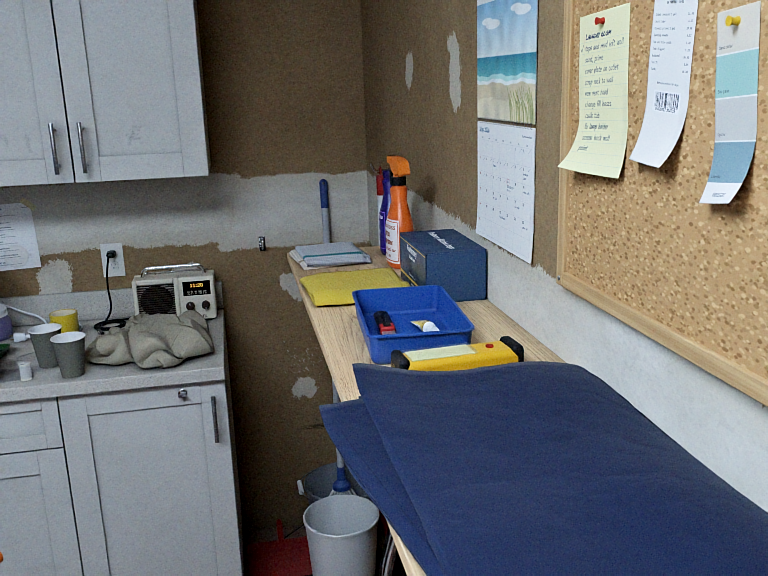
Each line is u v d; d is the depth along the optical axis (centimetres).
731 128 71.1
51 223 249.7
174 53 214.1
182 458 218.9
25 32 205.9
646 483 72.6
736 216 71.4
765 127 66.6
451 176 165.5
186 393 213.3
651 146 83.0
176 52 214.2
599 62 94.5
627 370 96.1
